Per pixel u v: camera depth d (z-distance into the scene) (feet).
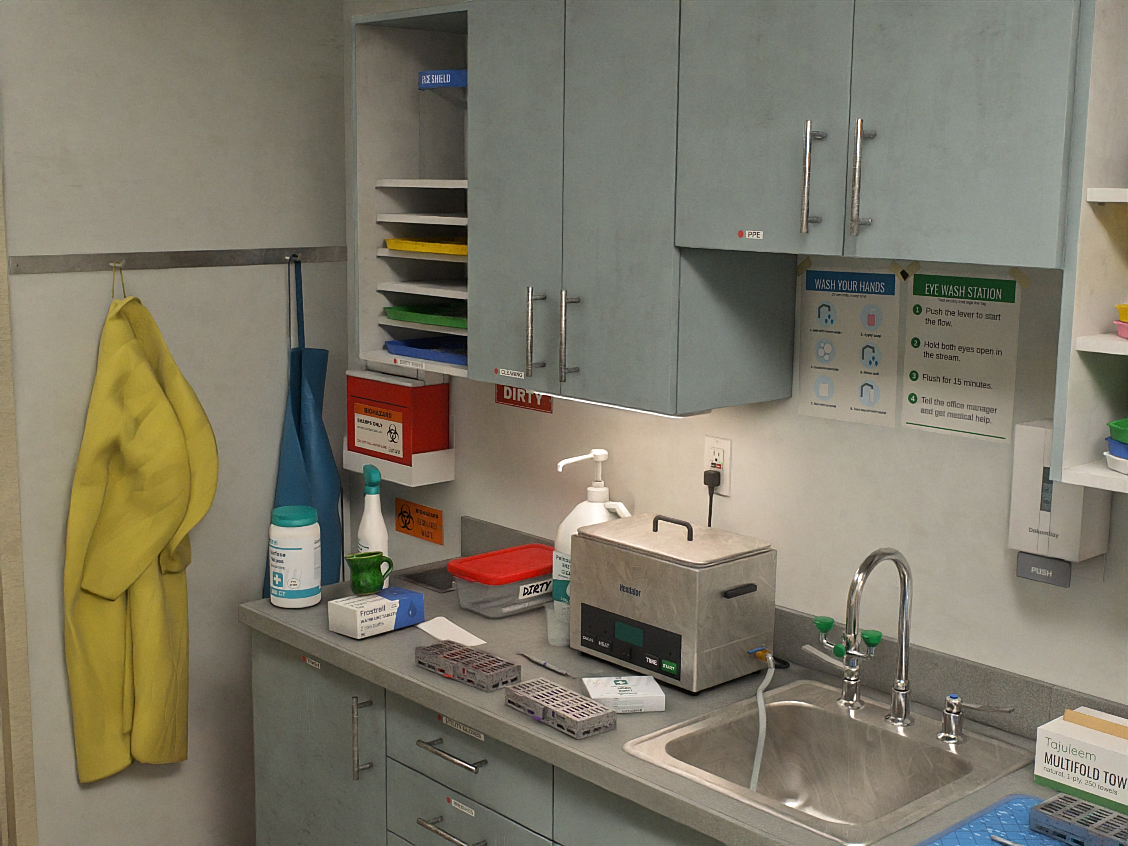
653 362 8.210
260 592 12.193
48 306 10.623
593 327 8.546
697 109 7.764
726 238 7.709
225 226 11.515
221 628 11.982
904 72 6.788
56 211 10.569
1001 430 7.845
